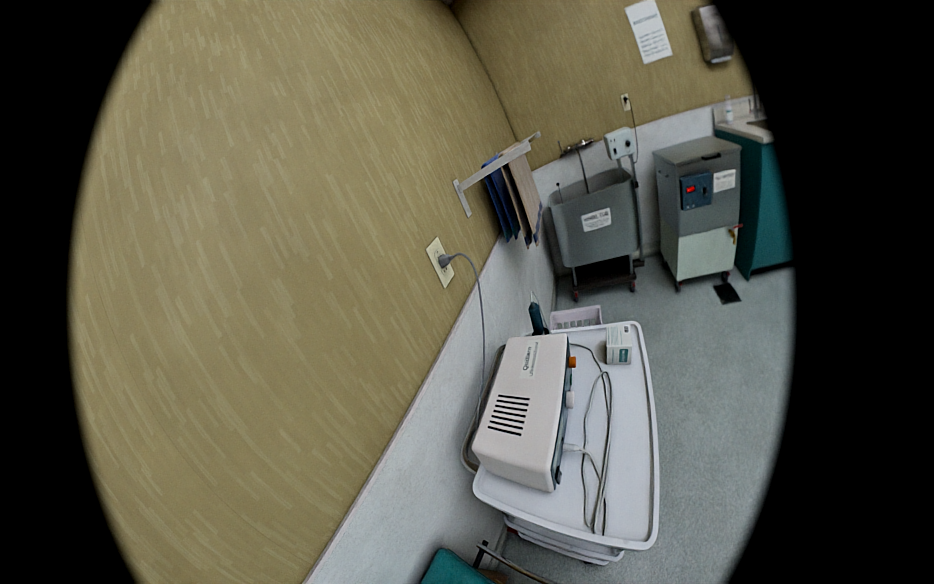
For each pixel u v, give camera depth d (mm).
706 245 519
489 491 407
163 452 95
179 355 146
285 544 211
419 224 548
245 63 199
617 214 1008
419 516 430
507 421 386
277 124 276
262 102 246
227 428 192
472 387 641
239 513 170
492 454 356
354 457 349
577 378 457
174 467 105
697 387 452
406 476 422
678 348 657
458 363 599
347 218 394
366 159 437
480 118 1008
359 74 427
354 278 398
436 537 459
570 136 1273
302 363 306
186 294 163
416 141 574
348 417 355
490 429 398
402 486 410
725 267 420
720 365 355
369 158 443
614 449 278
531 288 1216
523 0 815
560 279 1969
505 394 438
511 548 715
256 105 237
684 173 499
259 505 200
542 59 1048
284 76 274
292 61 282
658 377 699
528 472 301
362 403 381
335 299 364
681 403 505
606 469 266
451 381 569
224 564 115
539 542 553
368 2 454
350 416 358
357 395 375
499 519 732
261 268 264
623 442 271
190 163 153
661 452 484
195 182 166
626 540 150
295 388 290
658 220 1029
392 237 477
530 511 318
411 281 508
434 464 489
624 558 345
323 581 230
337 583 248
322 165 354
